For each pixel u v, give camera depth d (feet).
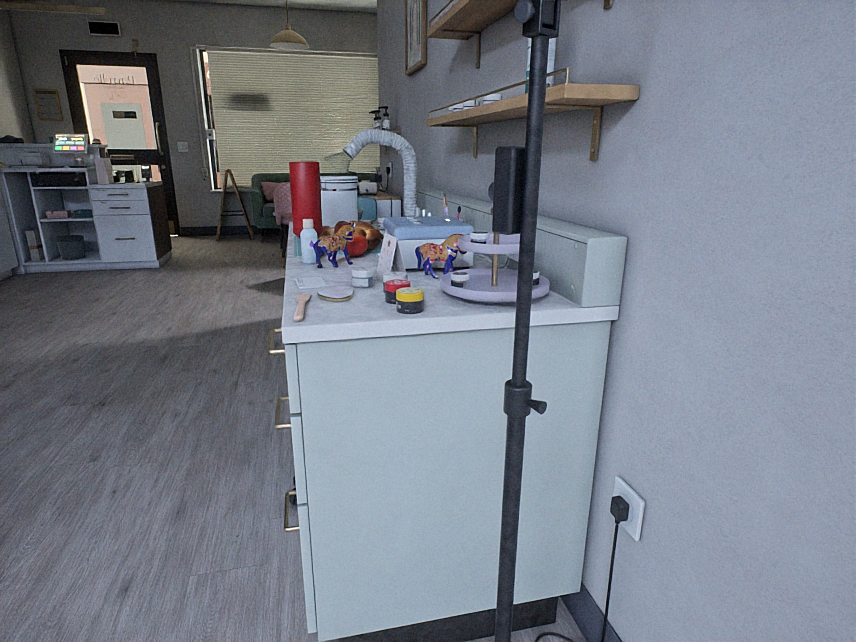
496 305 3.159
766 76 2.106
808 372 2.012
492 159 5.081
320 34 21.497
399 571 3.421
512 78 4.502
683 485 2.740
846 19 1.791
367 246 4.890
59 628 3.921
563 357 3.224
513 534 2.432
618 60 3.042
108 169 15.347
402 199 9.558
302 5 20.664
